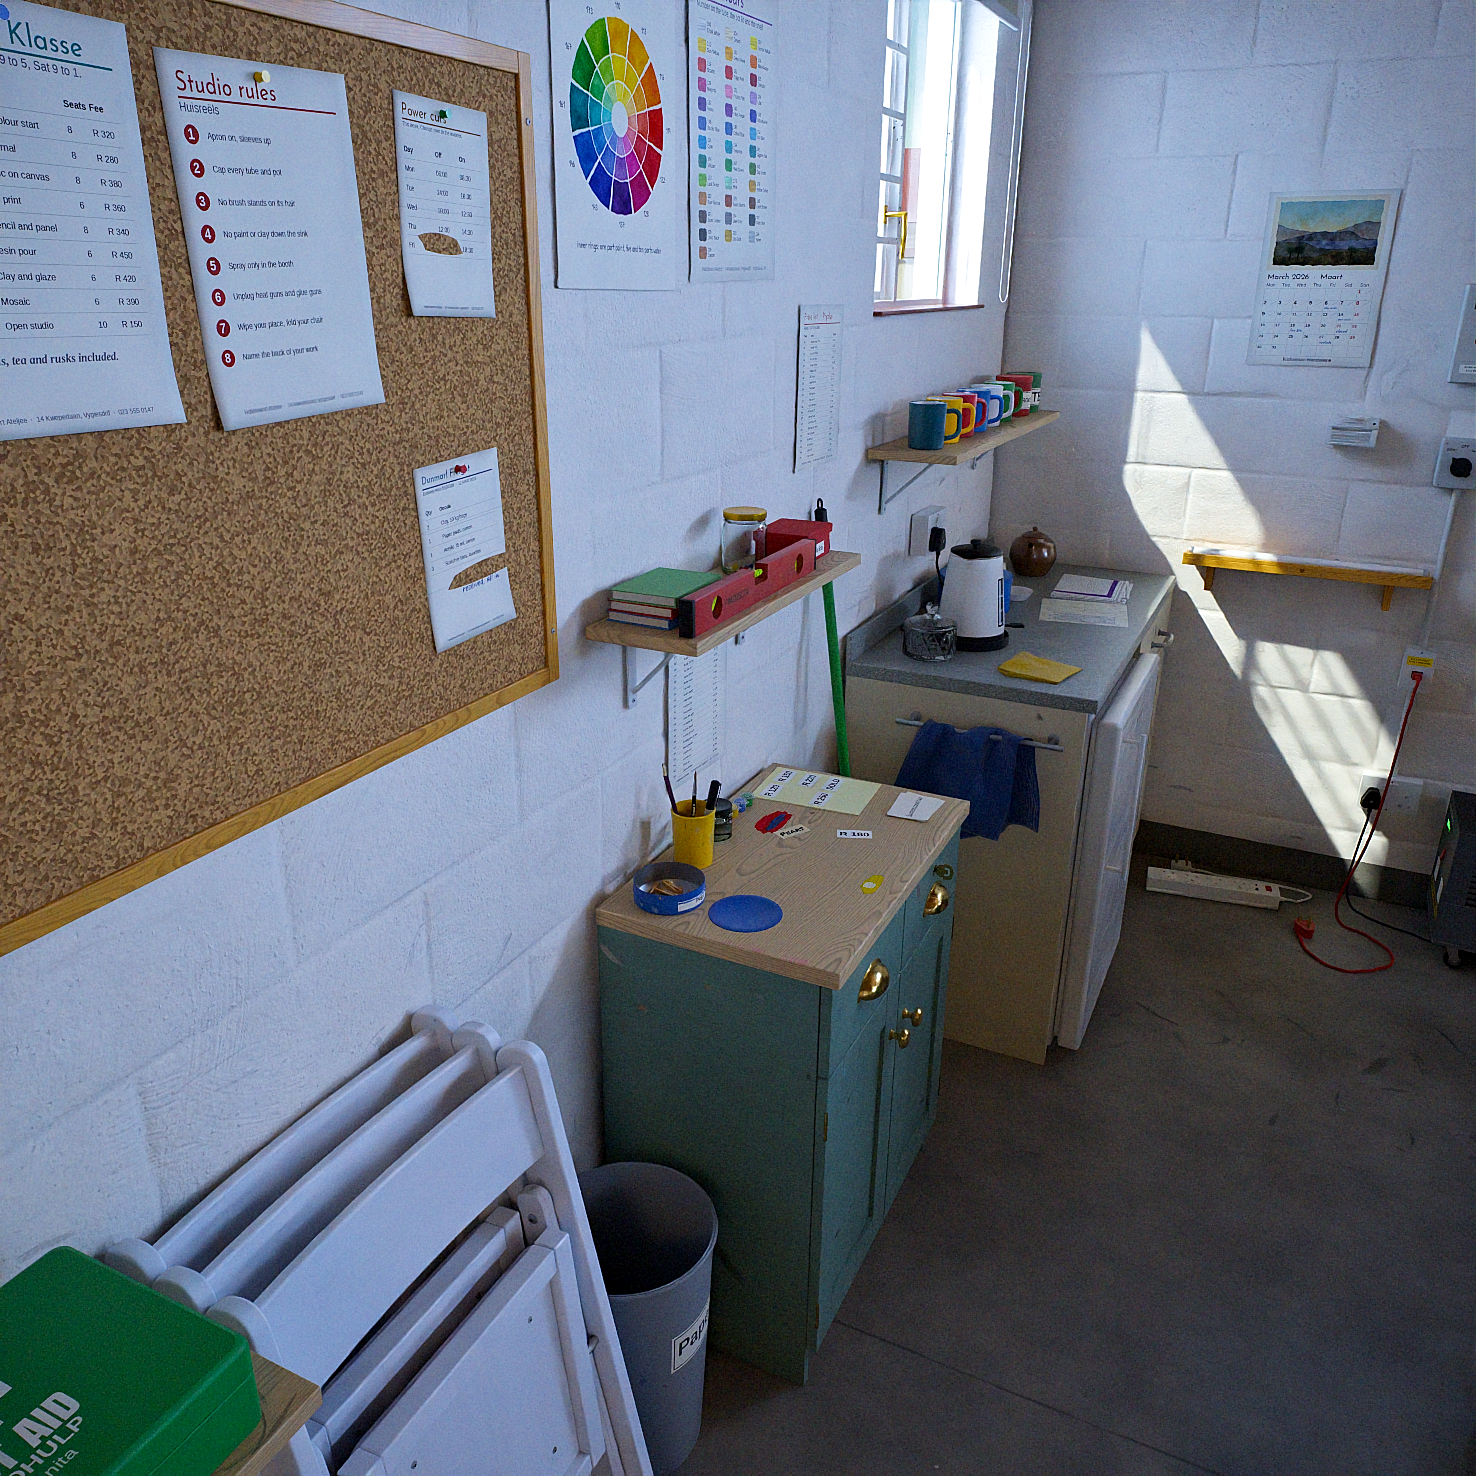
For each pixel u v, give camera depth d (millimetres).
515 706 1552
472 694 1440
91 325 926
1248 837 3591
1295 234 3034
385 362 1216
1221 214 3099
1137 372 3309
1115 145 3152
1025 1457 1834
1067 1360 1998
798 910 1803
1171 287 3204
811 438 2268
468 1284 1358
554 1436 1437
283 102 1051
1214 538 3359
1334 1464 1829
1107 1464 1825
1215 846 3644
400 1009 1440
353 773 1269
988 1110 2593
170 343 991
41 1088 1016
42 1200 1037
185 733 1071
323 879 1285
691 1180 1825
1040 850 2571
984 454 3322
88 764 988
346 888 1319
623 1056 1881
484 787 1516
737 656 2147
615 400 1644
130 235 942
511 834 1595
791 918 1780
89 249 914
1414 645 3215
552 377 1504
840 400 2383
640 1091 1890
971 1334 2045
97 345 933
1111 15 3063
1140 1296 2125
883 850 1993
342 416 1176
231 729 1117
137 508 989
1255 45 2952
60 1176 1050
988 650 2705
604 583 1696
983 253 3107
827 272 2215
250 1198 1213
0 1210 1002
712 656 2042
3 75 836
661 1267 1910
